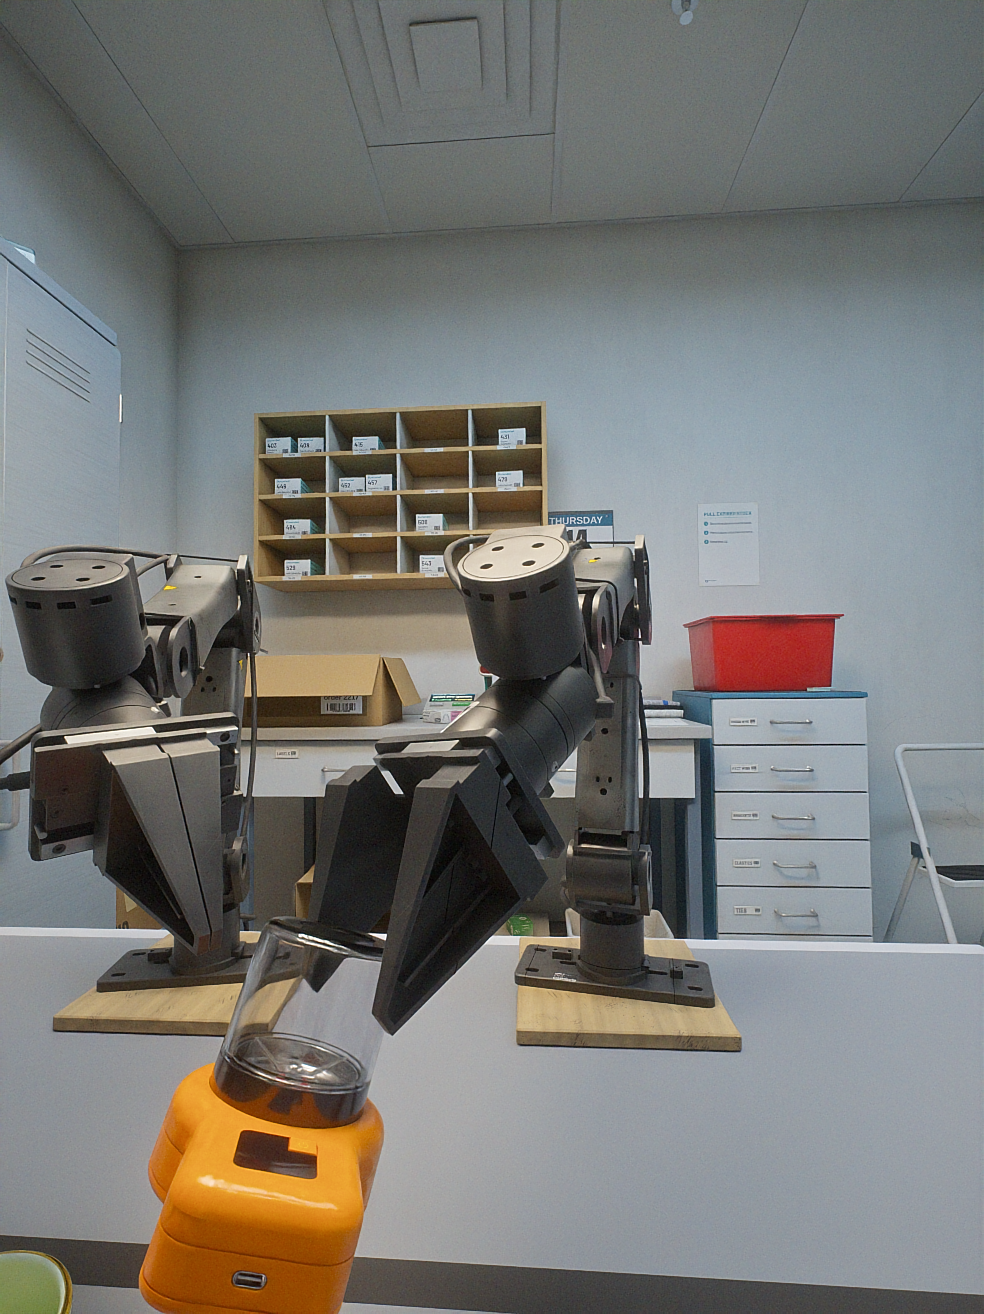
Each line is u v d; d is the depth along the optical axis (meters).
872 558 2.153
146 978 0.608
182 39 1.594
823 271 2.196
